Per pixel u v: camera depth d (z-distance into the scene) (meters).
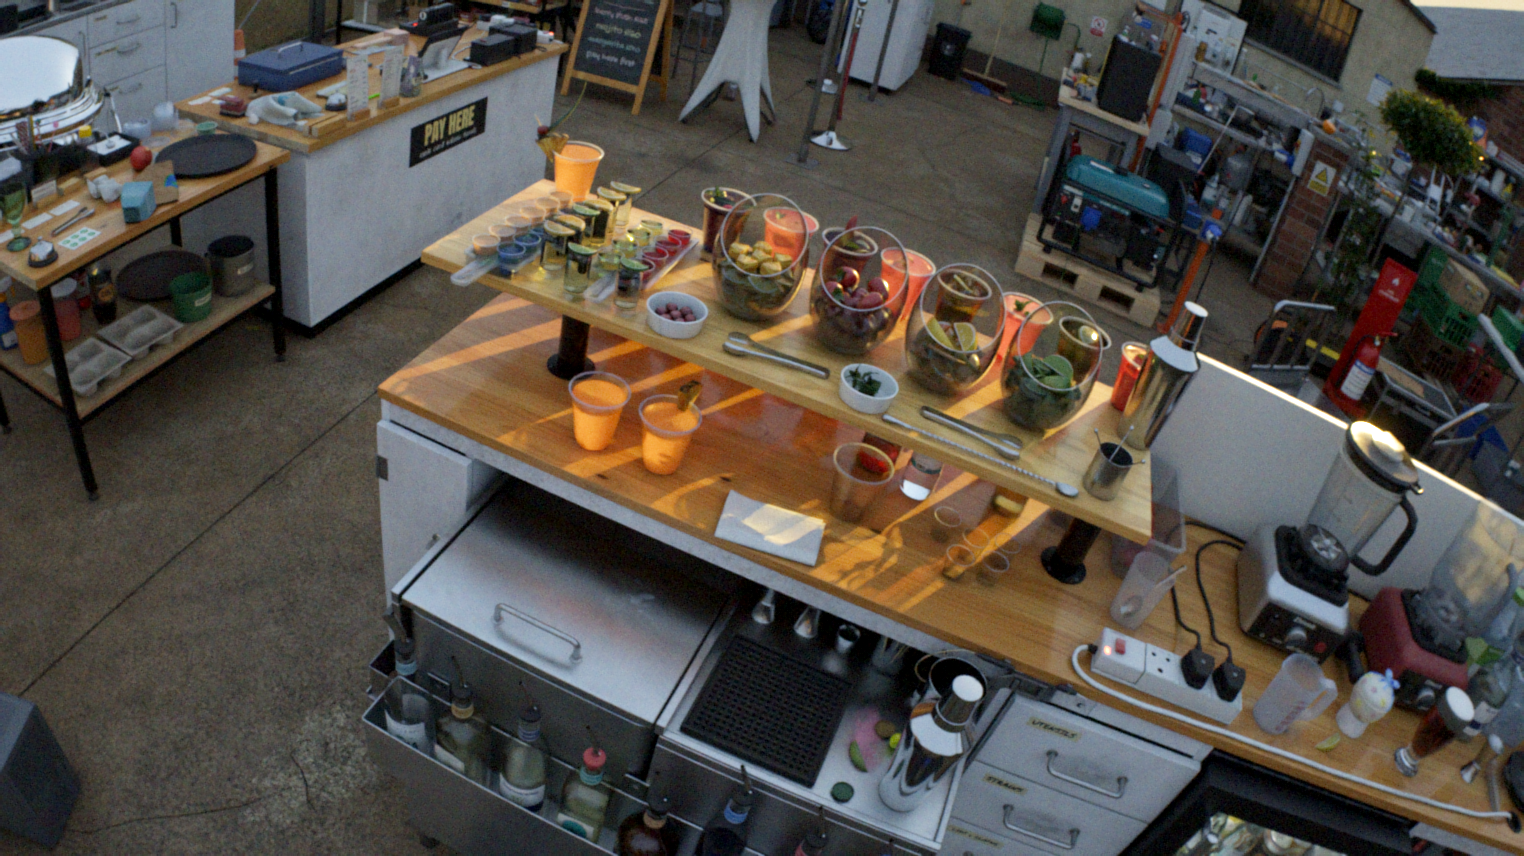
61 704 1.832
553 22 6.080
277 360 3.019
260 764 1.863
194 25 4.123
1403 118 3.955
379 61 3.401
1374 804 1.079
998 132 6.811
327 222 2.951
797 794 1.184
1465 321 4.423
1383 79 6.333
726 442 1.519
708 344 1.362
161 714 1.895
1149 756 1.200
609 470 1.418
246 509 2.467
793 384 1.316
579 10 7.425
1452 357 4.573
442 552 1.417
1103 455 1.216
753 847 1.294
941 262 4.534
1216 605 1.385
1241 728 1.170
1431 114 3.981
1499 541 1.151
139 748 1.807
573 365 1.585
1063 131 4.767
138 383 2.393
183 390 2.817
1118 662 1.203
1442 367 4.642
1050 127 7.381
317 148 2.702
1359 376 3.914
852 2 8.120
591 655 1.302
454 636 1.317
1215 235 3.952
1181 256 5.492
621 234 1.601
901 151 5.859
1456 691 1.049
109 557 2.217
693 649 1.341
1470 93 5.838
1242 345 4.575
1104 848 1.333
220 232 3.053
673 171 4.857
